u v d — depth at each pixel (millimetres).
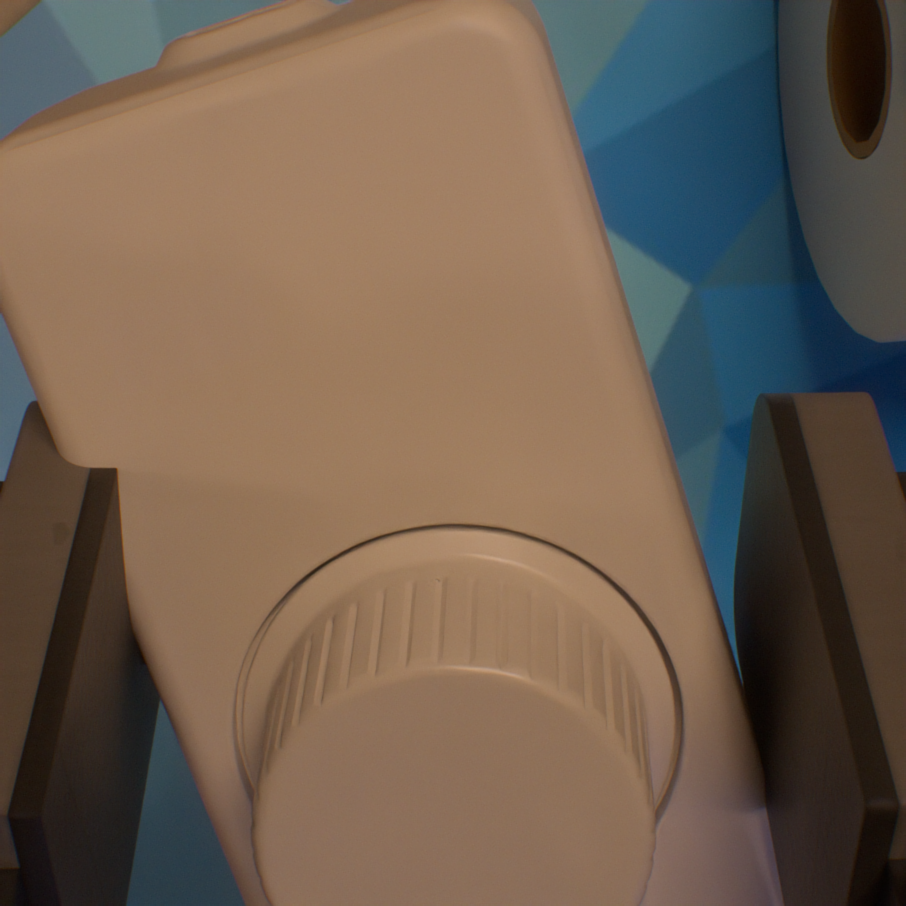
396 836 103
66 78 256
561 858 103
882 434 112
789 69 259
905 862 91
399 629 104
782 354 271
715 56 265
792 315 270
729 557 273
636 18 263
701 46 265
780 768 112
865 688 95
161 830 269
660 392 270
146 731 120
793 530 107
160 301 107
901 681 95
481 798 102
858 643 98
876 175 228
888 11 218
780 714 112
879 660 97
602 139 265
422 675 99
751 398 271
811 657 102
